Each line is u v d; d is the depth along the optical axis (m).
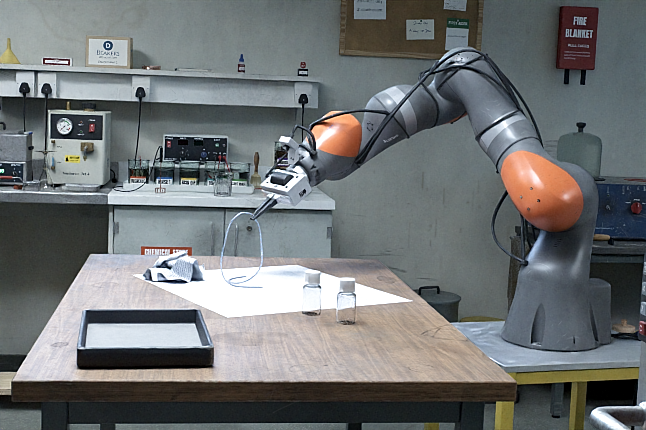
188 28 4.554
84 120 4.172
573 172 2.440
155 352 1.647
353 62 4.669
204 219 4.070
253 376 1.625
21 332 4.612
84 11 4.487
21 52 4.472
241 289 2.351
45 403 1.601
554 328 2.435
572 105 4.829
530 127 2.544
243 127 4.637
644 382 0.969
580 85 4.823
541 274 2.456
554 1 4.759
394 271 4.808
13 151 4.109
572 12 4.733
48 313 4.618
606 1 4.792
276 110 4.648
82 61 4.510
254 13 4.585
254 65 4.611
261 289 2.360
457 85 2.596
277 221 4.110
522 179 2.433
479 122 2.574
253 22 4.589
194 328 1.909
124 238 4.037
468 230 4.833
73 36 4.493
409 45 4.681
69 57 4.501
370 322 2.056
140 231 4.042
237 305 2.169
